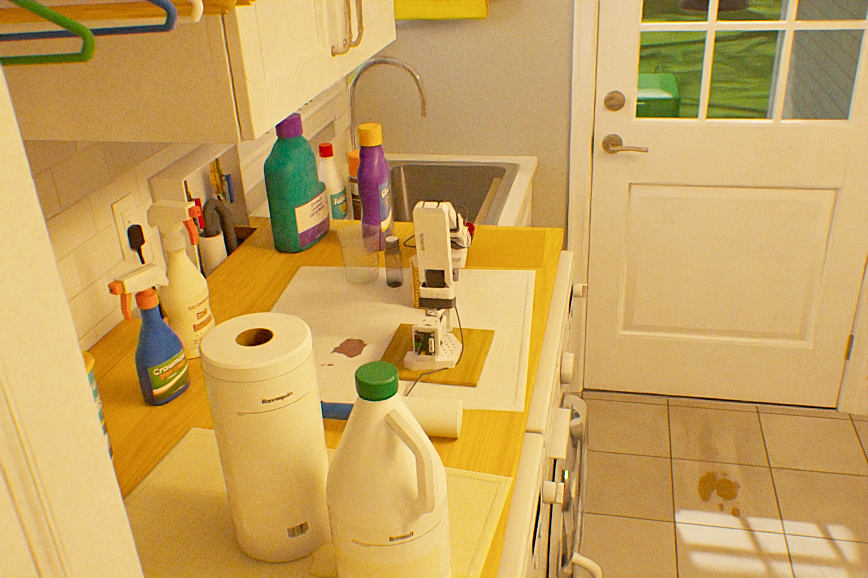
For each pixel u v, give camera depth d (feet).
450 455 3.841
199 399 4.355
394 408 2.738
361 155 5.734
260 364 2.875
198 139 3.526
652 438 9.388
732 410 9.801
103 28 2.500
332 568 3.243
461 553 3.283
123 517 1.679
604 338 9.924
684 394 10.042
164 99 3.475
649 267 9.407
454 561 3.246
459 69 8.823
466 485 3.645
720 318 9.507
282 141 5.804
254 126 3.466
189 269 4.583
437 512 2.874
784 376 9.657
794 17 7.950
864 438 9.215
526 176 8.490
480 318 5.001
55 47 3.472
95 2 3.344
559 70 8.610
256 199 7.094
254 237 6.310
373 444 2.746
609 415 9.818
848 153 8.391
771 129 8.442
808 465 8.851
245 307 5.276
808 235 8.863
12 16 3.002
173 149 5.684
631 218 9.229
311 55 4.064
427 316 4.576
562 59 8.554
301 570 3.241
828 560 7.649
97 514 1.592
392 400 2.755
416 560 2.879
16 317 1.345
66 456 1.490
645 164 8.874
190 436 4.062
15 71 3.563
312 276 5.638
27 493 1.413
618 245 9.353
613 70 8.503
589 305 9.768
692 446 9.227
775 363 9.606
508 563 3.412
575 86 8.595
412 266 5.026
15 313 1.343
